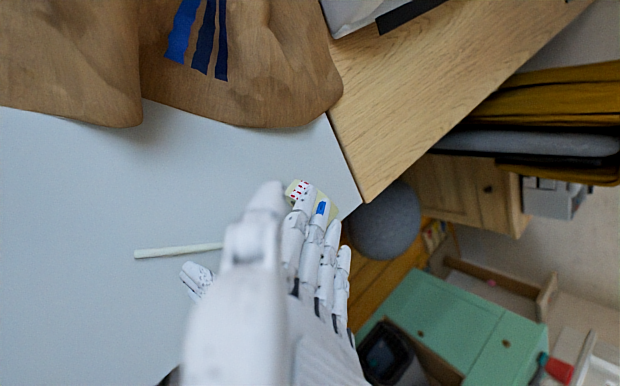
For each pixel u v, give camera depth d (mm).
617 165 488
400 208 1115
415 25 321
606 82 552
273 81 181
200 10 176
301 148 241
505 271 1831
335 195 273
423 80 347
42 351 160
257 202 75
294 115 210
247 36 160
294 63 196
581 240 1299
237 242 62
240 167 211
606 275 1307
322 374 85
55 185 151
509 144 562
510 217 1020
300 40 207
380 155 323
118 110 136
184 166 188
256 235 63
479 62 419
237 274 55
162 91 172
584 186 926
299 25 210
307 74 206
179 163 186
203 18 178
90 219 163
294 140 235
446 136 703
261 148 219
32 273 152
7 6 128
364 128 301
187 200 193
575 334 1361
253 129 212
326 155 258
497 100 684
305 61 208
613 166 490
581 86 578
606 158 522
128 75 128
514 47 478
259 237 62
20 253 148
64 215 156
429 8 284
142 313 188
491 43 430
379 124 313
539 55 1006
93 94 131
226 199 209
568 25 900
